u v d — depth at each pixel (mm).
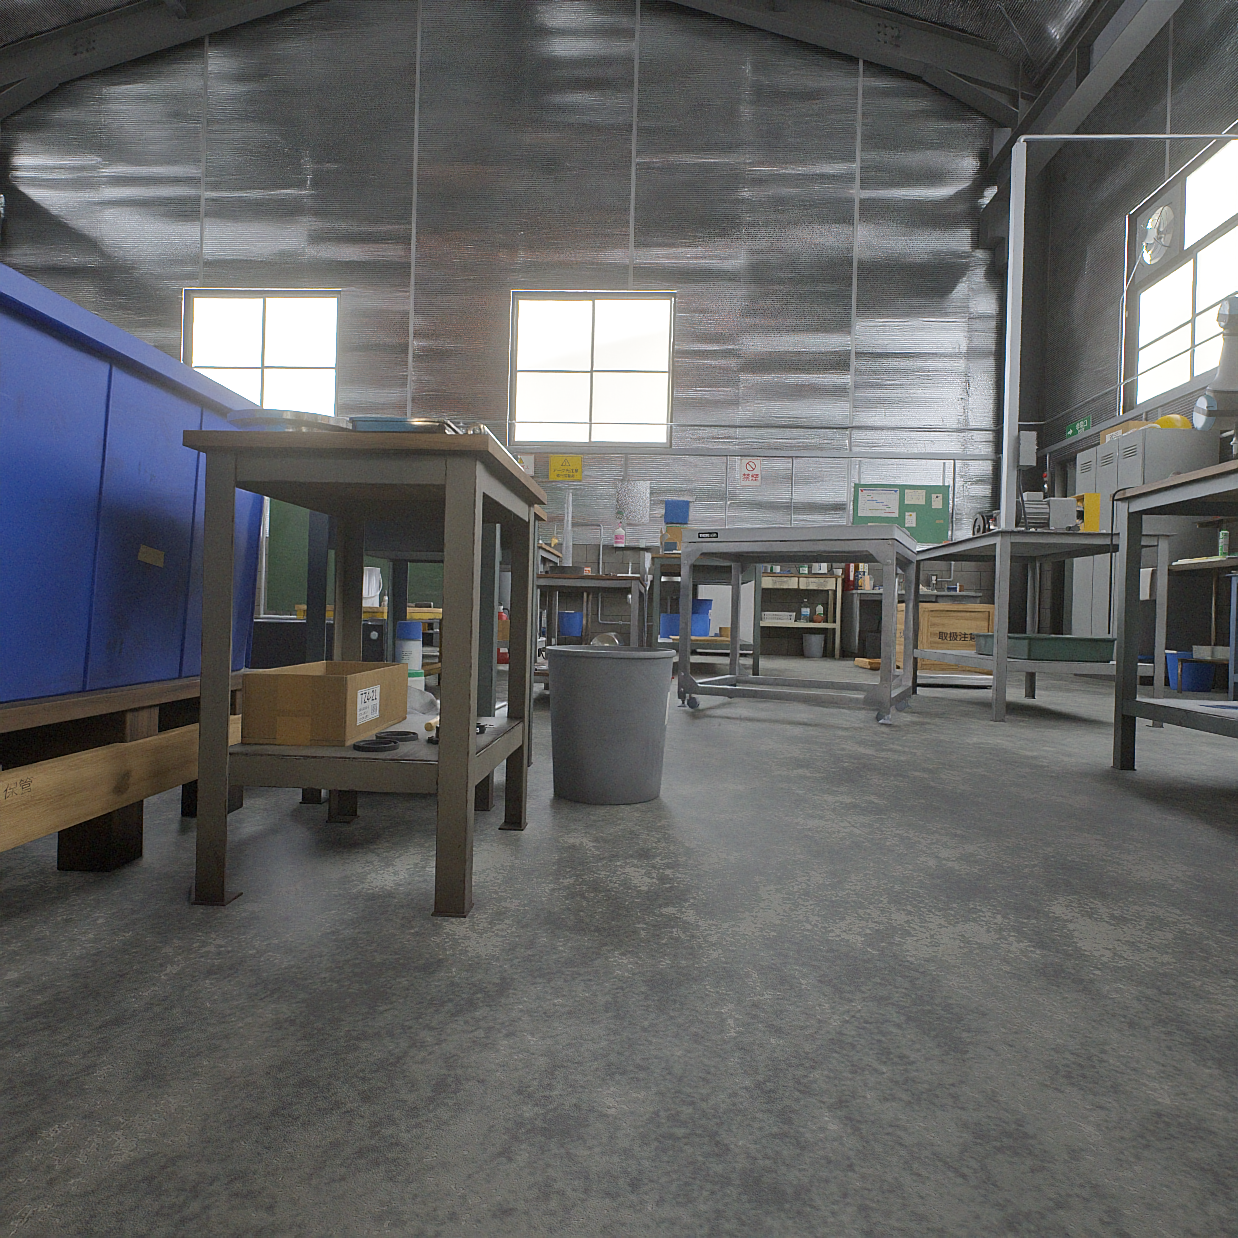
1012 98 8645
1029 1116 675
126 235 9354
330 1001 839
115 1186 566
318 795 1671
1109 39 6472
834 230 8920
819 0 8751
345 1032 779
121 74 9352
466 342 9144
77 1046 742
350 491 1461
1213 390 2058
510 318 9116
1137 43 6170
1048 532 3369
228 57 9284
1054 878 1313
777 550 3333
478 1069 722
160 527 1283
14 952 934
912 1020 833
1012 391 3397
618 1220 547
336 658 1542
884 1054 766
